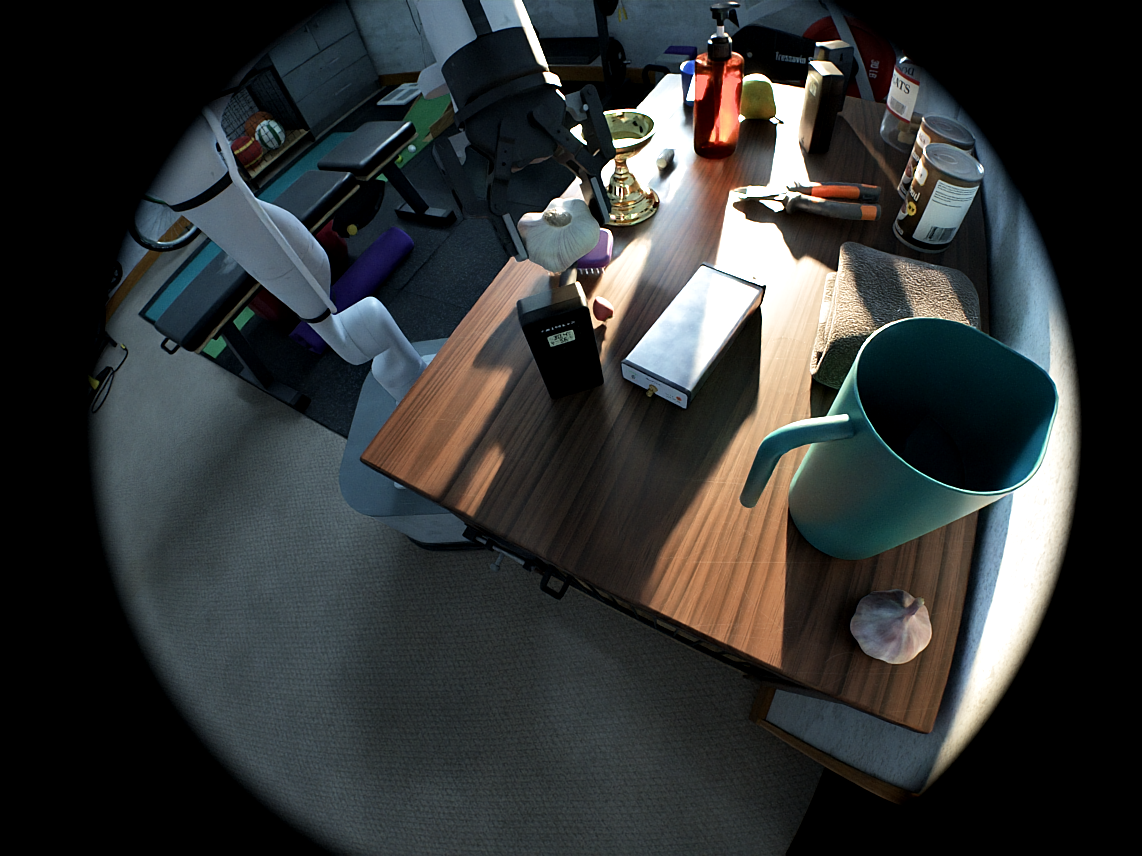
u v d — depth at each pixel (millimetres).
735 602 343
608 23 2052
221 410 1557
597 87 2307
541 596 1046
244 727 980
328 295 582
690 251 543
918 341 249
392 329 710
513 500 418
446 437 467
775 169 602
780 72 1614
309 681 1024
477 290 1605
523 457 439
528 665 974
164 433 1565
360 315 680
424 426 479
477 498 426
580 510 402
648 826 782
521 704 936
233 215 398
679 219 576
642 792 816
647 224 581
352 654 1044
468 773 879
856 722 433
